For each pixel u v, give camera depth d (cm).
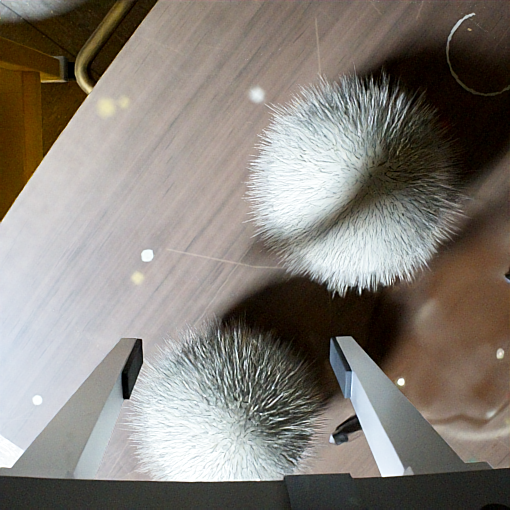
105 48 94.0
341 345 20.9
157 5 23.9
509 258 26.6
